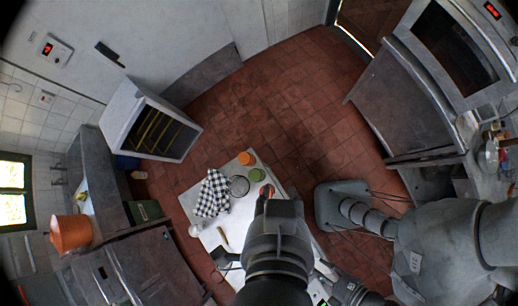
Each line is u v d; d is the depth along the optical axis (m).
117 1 0.445
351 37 1.561
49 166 0.739
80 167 1.053
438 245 0.203
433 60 0.446
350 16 1.329
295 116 1.529
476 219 0.149
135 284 0.727
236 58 1.514
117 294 0.570
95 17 0.424
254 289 0.092
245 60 1.706
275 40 1.625
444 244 0.191
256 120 1.581
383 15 0.976
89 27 0.441
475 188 0.425
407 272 0.281
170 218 1.574
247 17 1.164
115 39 0.633
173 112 1.113
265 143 1.538
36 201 0.511
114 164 1.654
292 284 0.102
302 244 0.135
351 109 1.456
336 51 1.562
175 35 0.915
